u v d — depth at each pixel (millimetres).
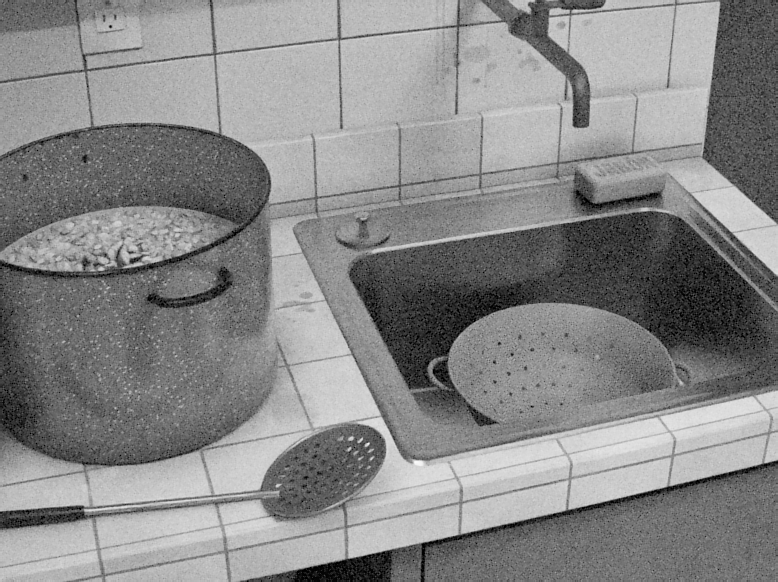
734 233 1544
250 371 1203
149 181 1344
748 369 1465
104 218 1337
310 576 1816
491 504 1169
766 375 1284
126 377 1115
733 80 1719
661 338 1659
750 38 1693
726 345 1508
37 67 1417
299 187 1565
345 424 1178
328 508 1079
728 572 1370
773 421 1233
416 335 1575
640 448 1193
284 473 1157
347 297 1415
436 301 1561
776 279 1443
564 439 1202
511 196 1621
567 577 1291
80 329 1085
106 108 1467
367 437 1153
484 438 1201
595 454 1182
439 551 1217
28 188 1289
